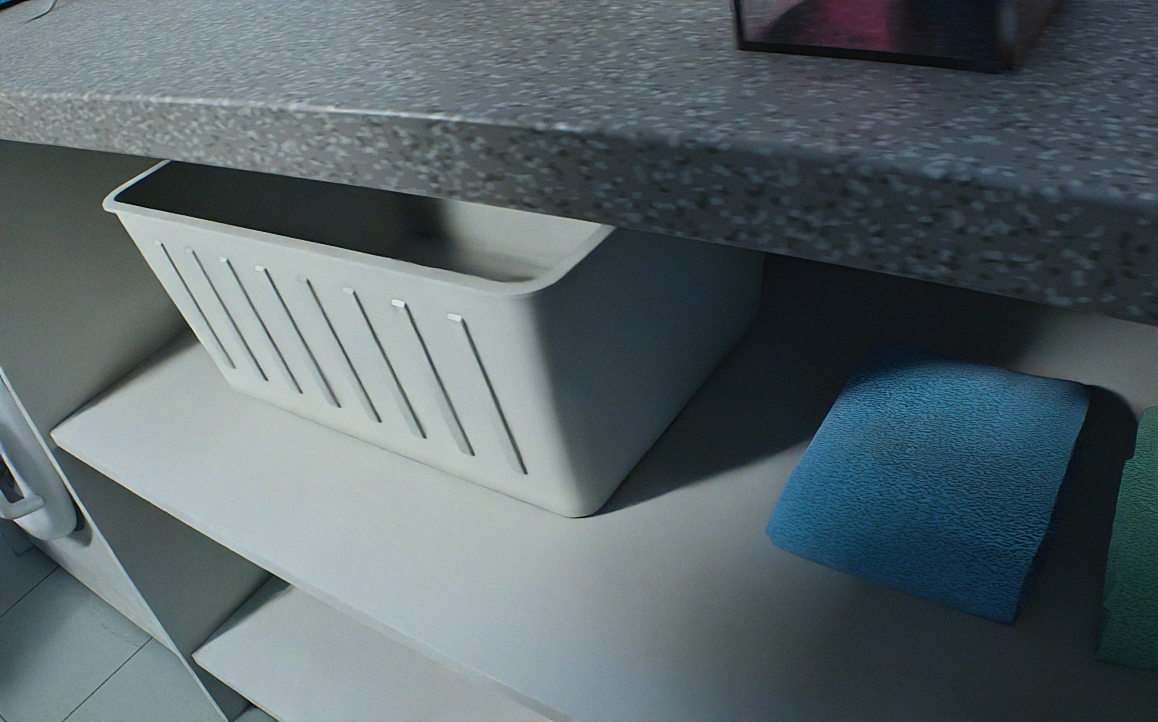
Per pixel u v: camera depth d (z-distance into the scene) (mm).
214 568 1137
